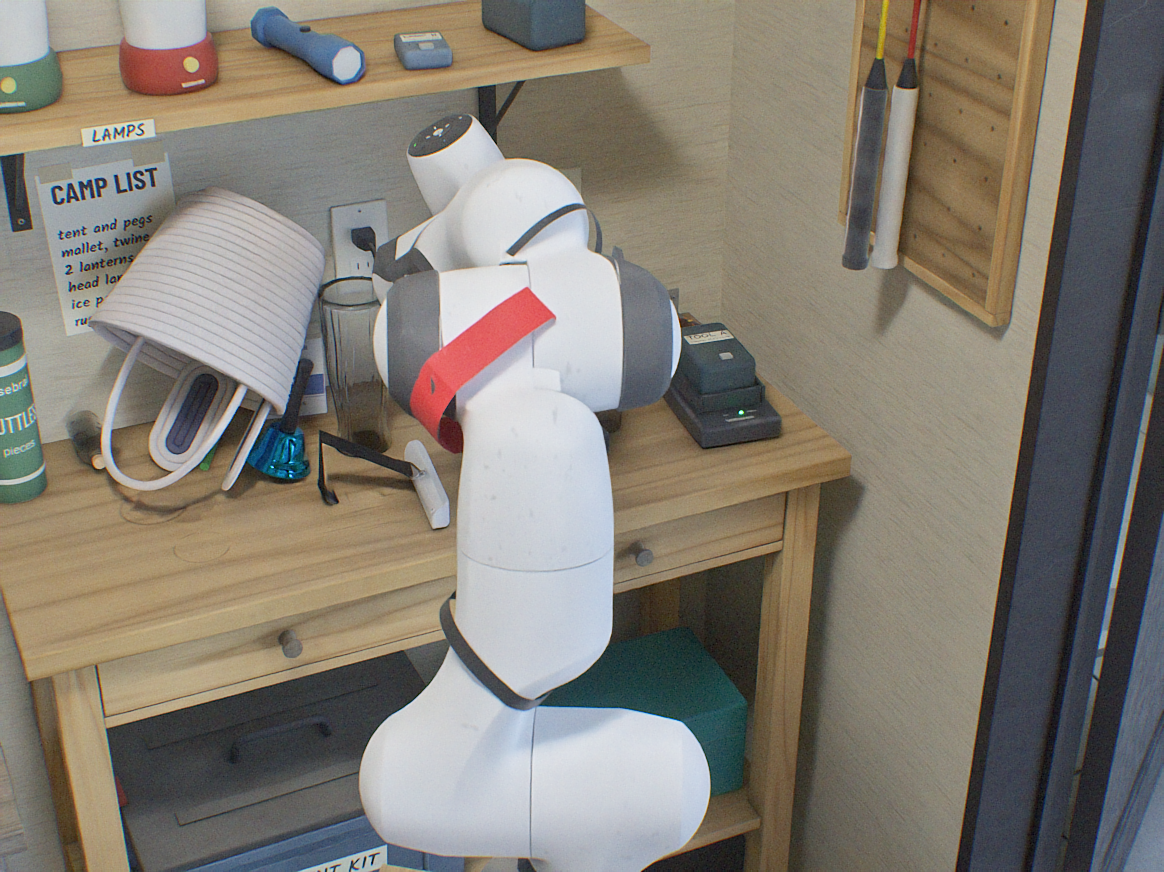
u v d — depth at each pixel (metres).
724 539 2.100
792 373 2.285
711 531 2.085
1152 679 2.427
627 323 1.230
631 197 2.291
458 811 1.251
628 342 1.230
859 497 2.194
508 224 1.280
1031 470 1.852
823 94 2.074
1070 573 1.957
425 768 1.251
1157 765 2.760
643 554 2.023
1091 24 1.622
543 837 1.258
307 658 1.921
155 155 1.994
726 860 2.694
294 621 1.890
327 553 1.901
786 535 2.137
